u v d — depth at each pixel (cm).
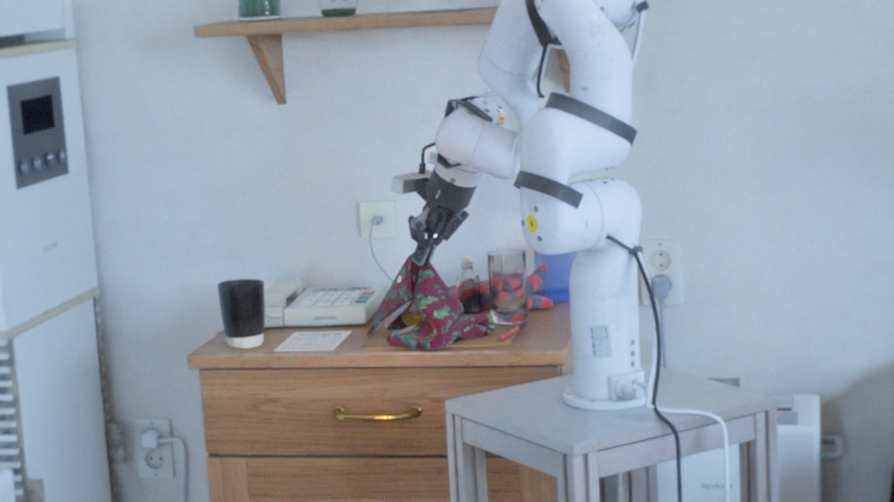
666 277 318.1
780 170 311.9
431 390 281.6
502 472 281.6
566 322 295.3
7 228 300.9
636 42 245.4
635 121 315.6
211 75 330.3
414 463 284.4
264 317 291.0
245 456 291.0
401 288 287.4
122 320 342.8
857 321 313.8
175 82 332.0
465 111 269.8
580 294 244.7
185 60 330.9
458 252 326.6
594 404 244.7
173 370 342.5
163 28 330.6
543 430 235.9
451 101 272.7
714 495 287.7
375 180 327.4
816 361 316.6
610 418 240.0
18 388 304.5
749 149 312.4
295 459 288.5
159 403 344.3
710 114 312.7
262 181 332.0
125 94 334.5
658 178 316.6
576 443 228.8
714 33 310.0
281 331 301.6
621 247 243.2
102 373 345.7
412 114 323.8
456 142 266.4
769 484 247.6
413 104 323.4
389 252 329.3
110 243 340.5
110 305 342.8
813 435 282.7
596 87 237.8
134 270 340.5
